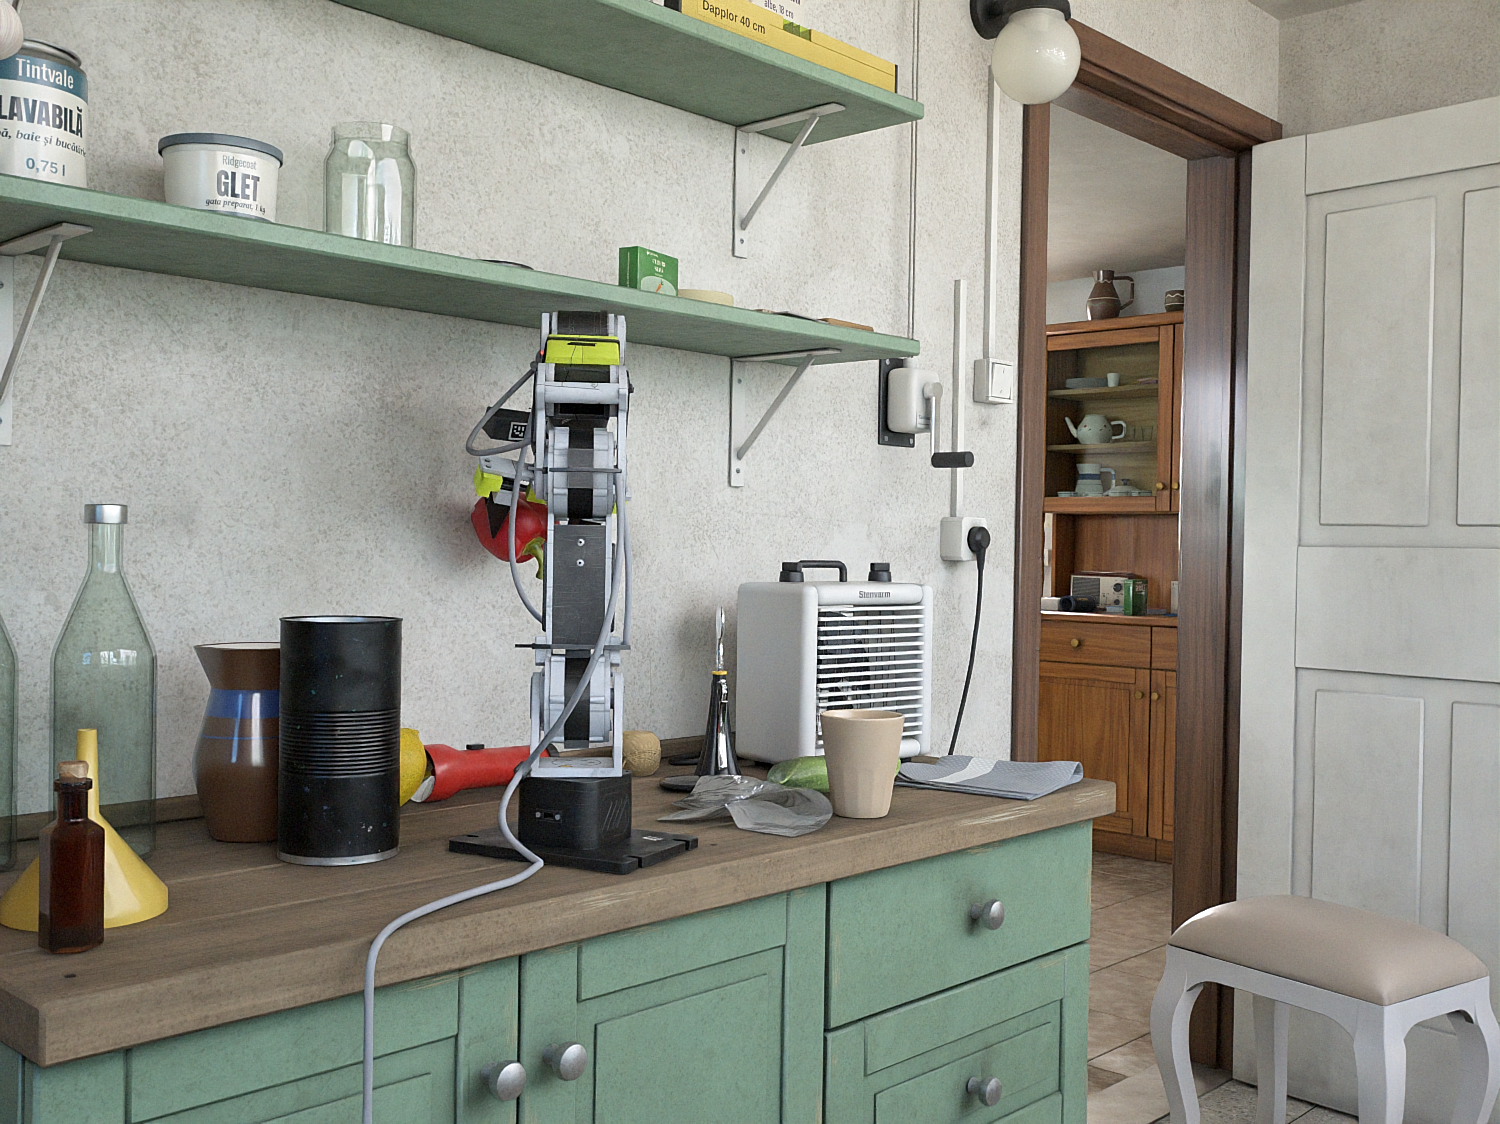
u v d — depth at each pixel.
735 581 1.951
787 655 1.722
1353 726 2.849
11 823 1.280
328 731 1.210
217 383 1.426
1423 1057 2.745
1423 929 2.422
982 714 2.370
